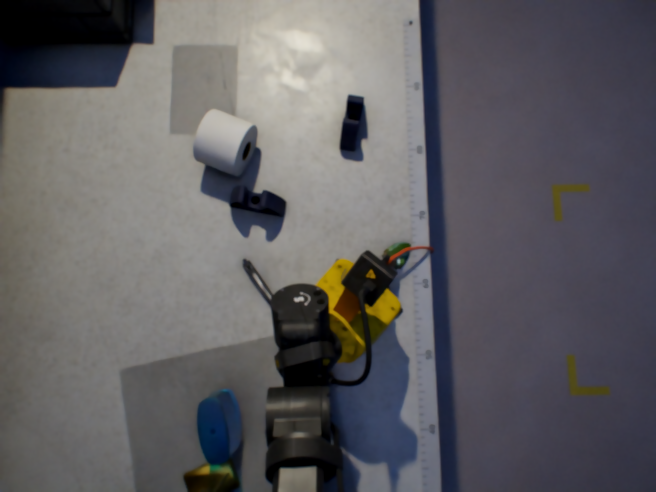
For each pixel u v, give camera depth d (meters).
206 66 0.783
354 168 0.758
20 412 0.707
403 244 0.728
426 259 0.737
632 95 1.706
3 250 0.741
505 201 1.652
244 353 0.757
